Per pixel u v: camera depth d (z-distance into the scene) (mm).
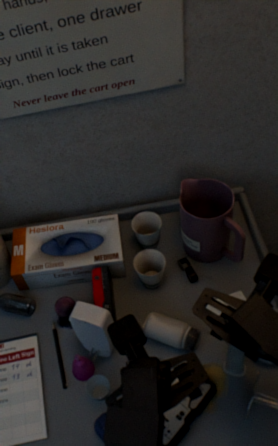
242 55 925
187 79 957
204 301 748
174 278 1075
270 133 1084
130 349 735
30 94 946
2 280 1120
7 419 944
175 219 1171
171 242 1133
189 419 870
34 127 1018
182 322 964
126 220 1194
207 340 978
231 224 952
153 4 827
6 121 1000
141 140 1069
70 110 992
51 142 1053
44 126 1018
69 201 1204
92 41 870
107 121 1021
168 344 962
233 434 867
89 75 924
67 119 1009
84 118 1010
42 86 934
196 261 1091
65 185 1159
